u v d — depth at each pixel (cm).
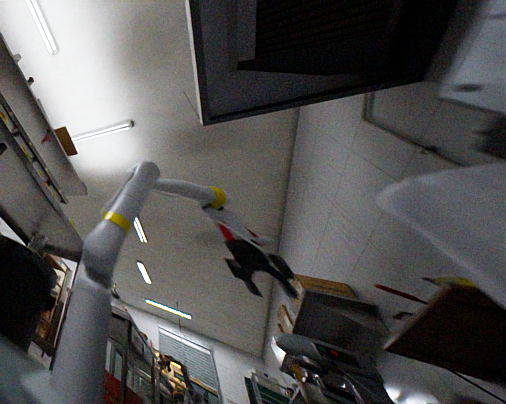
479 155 70.2
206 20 117.5
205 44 122.7
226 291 365.6
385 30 83.8
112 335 166.7
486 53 18.4
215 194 62.2
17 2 211.8
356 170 119.1
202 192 63.1
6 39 248.5
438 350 82.6
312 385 127.5
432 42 74.4
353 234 131.4
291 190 193.0
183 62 174.0
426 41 74.9
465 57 19.7
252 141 187.1
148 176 60.0
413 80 81.8
